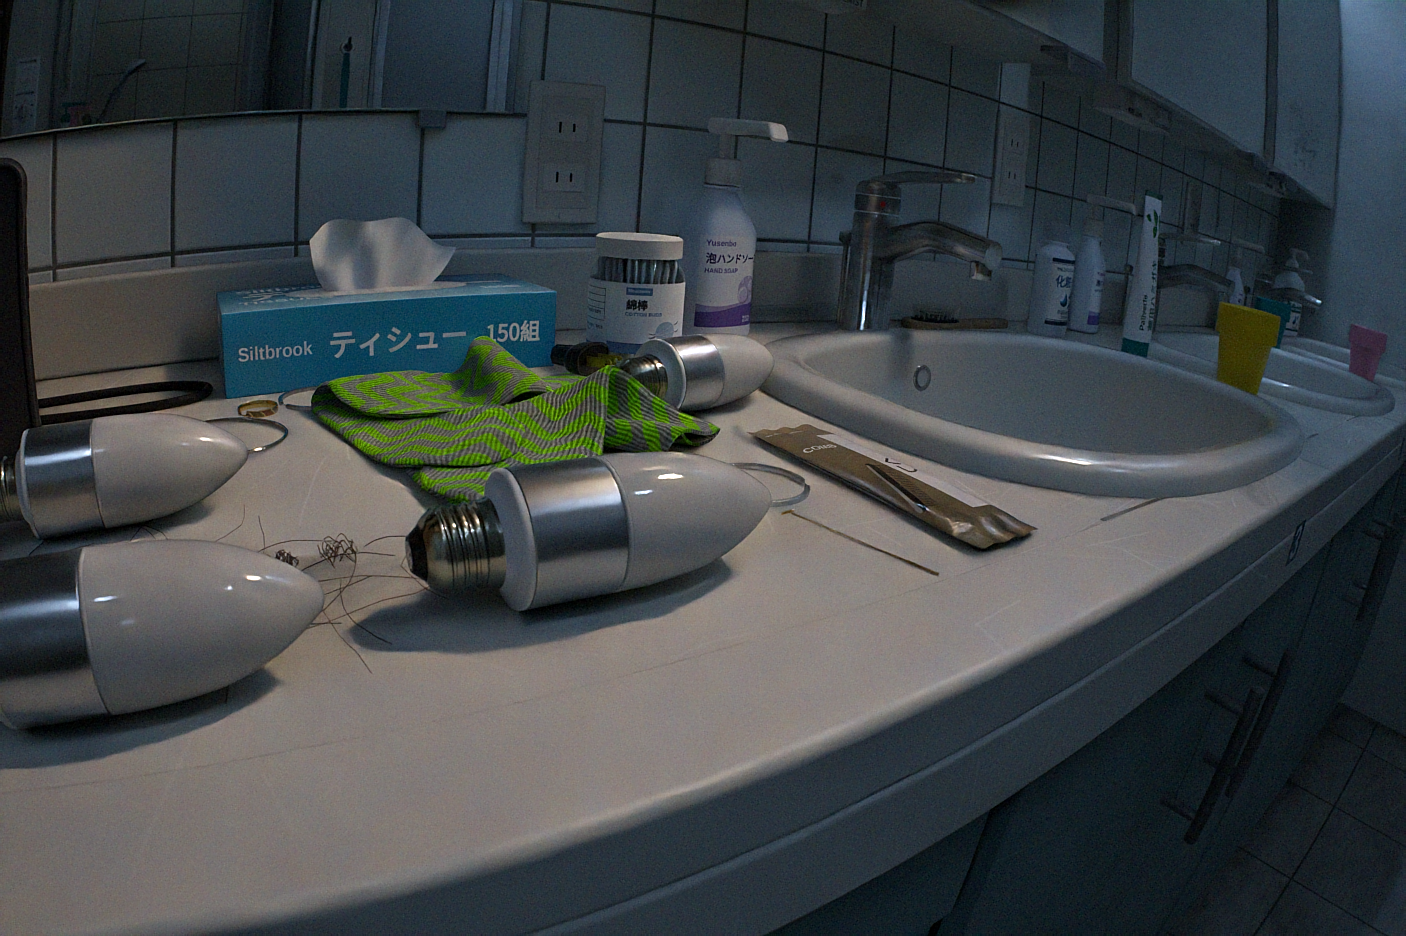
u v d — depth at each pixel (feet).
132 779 0.499
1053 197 3.418
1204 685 1.570
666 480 0.850
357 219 1.926
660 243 1.836
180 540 0.599
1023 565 1.024
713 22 2.281
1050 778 1.159
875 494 1.239
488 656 0.749
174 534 0.902
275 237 1.820
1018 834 1.168
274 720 0.609
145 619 0.531
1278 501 1.355
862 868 0.778
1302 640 2.345
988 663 0.796
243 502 1.019
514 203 2.147
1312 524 1.589
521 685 0.710
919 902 1.046
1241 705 1.517
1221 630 1.293
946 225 2.282
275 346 1.501
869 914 0.970
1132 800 1.525
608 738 0.651
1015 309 3.392
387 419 1.362
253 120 1.691
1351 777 4.202
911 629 0.855
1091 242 3.300
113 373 1.620
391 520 1.016
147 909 0.390
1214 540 1.143
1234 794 1.749
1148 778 1.541
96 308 1.565
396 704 0.659
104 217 1.548
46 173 1.422
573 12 2.046
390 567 0.895
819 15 2.469
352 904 0.456
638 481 0.834
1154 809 1.697
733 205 2.236
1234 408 2.185
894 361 2.388
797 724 0.687
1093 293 3.306
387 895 0.470
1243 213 4.777
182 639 0.548
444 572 0.751
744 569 0.970
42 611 0.484
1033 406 2.696
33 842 0.404
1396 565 4.694
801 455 1.341
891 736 0.717
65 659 0.487
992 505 1.167
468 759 0.605
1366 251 4.667
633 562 0.823
